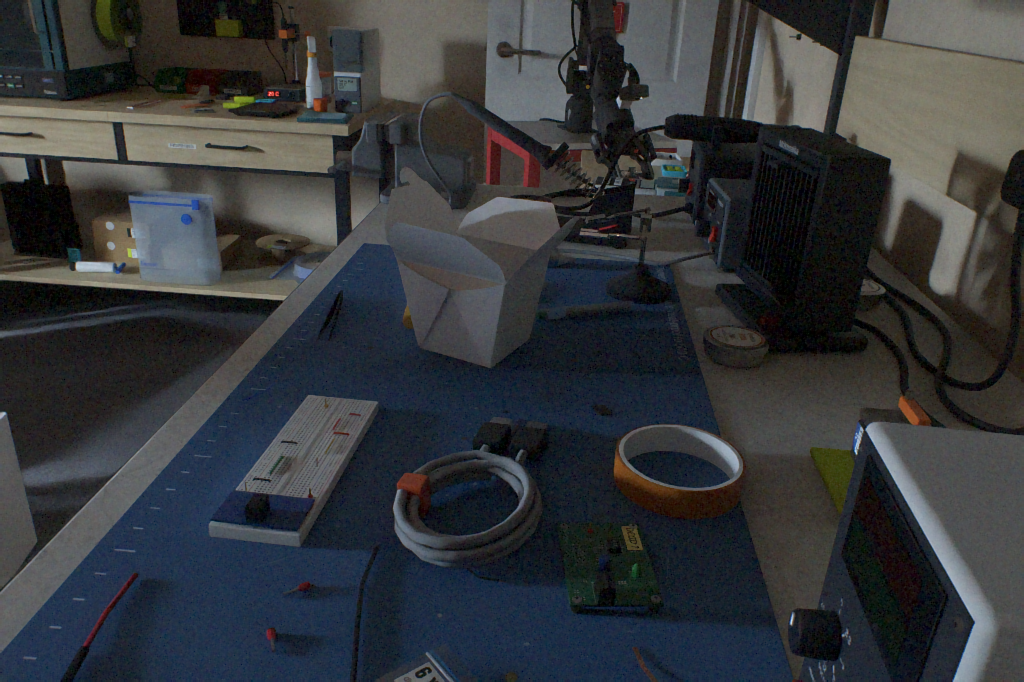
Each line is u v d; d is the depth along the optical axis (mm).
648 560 451
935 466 274
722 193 948
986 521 246
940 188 862
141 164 2552
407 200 698
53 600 413
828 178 674
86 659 379
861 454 303
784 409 647
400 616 414
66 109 2451
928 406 663
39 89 2554
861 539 290
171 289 2721
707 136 1131
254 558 450
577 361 707
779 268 765
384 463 544
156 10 2954
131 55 2890
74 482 2036
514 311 684
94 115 2450
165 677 371
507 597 430
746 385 684
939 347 779
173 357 2720
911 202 1027
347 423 574
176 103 2654
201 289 2714
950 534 239
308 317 772
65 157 2565
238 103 2608
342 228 2560
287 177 3167
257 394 621
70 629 396
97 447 2189
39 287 3254
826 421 631
